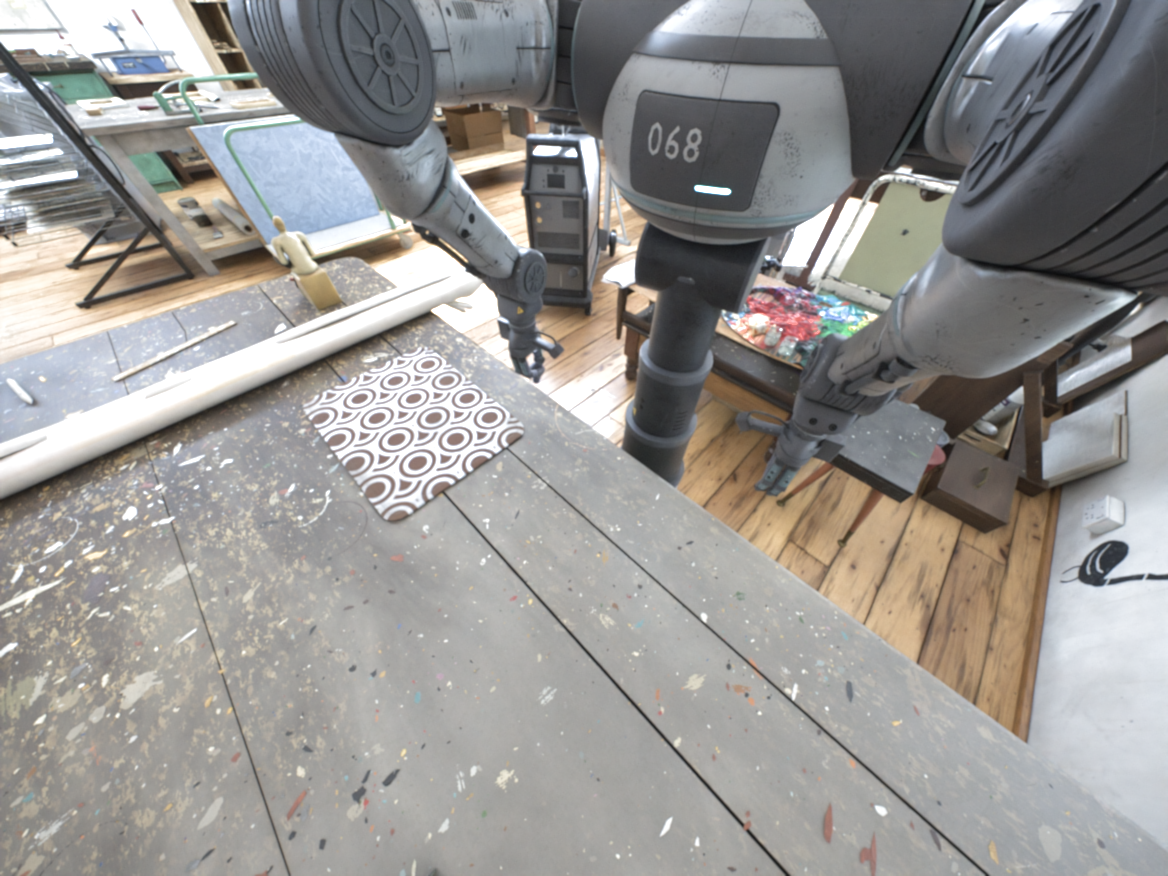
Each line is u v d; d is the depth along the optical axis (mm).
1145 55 83
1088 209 101
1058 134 98
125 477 564
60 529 508
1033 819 337
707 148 268
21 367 727
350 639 425
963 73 212
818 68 243
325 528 514
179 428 630
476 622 439
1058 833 332
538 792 345
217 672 403
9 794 340
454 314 2242
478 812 336
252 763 357
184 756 358
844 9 236
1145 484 1143
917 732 377
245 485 558
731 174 275
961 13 216
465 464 584
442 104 273
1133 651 875
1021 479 1434
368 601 452
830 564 1263
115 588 458
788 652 422
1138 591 954
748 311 1234
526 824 331
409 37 216
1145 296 1509
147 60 3280
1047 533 1335
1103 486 1282
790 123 253
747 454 1570
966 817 338
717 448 1589
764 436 1636
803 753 365
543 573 477
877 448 1130
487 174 4068
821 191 294
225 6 3626
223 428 631
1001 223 114
